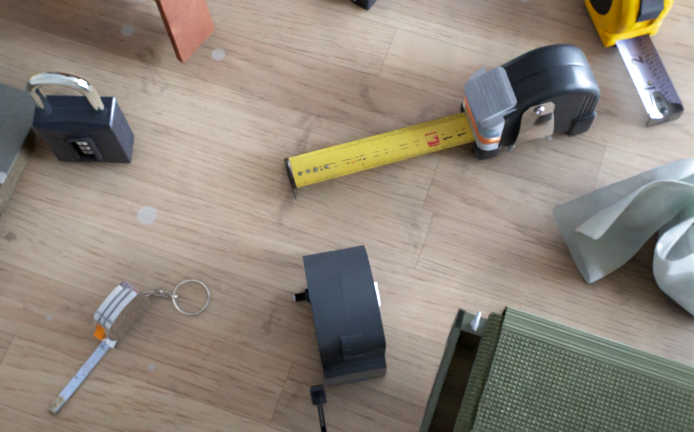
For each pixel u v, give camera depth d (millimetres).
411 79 668
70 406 593
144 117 661
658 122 649
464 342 513
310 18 686
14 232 633
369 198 638
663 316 608
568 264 621
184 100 665
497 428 422
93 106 583
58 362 603
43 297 618
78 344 607
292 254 625
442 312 611
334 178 643
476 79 607
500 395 427
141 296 593
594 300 612
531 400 426
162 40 682
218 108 663
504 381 429
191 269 623
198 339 607
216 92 667
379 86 667
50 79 555
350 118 659
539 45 676
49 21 688
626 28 641
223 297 616
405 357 601
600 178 641
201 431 587
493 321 443
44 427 589
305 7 689
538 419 424
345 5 690
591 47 675
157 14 689
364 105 662
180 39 639
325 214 635
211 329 609
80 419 591
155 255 626
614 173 642
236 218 635
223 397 594
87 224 634
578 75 591
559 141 651
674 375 431
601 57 672
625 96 662
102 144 617
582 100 604
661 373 431
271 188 642
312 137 654
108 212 637
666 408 424
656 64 658
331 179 643
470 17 685
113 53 678
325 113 660
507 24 682
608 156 646
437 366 599
